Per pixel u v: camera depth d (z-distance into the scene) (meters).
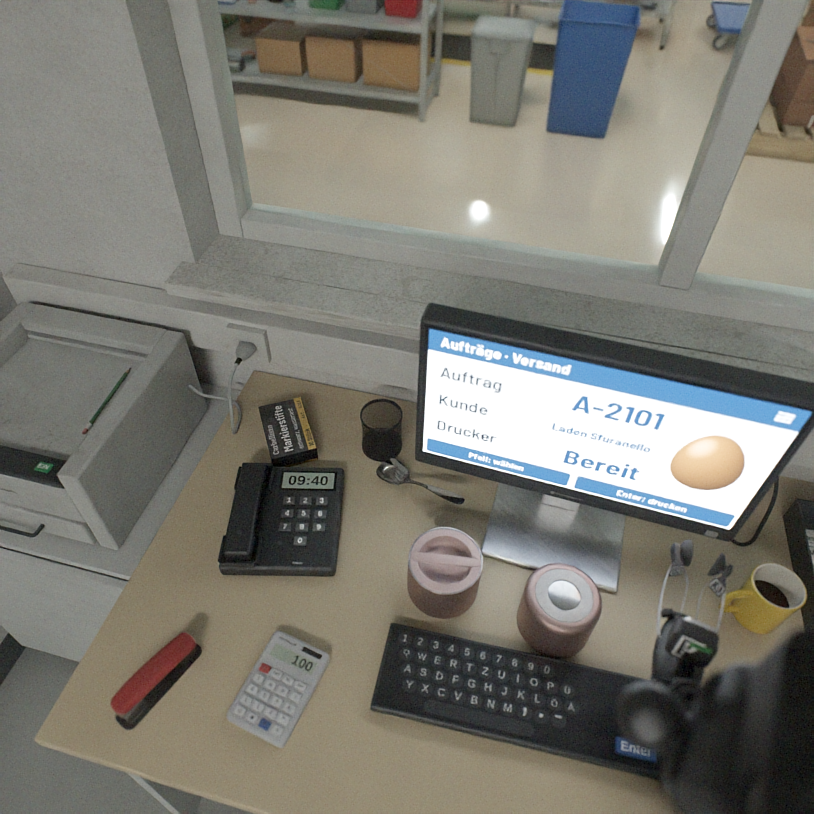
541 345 0.907
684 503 1.039
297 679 1.004
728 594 1.044
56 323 1.346
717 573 0.959
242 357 1.300
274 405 1.360
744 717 0.436
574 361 0.905
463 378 0.994
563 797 0.916
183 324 1.355
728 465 0.953
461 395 1.022
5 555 1.271
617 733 0.956
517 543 1.175
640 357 0.889
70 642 1.578
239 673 1.026
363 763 0.943
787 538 1.198
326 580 1.135
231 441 1.341
